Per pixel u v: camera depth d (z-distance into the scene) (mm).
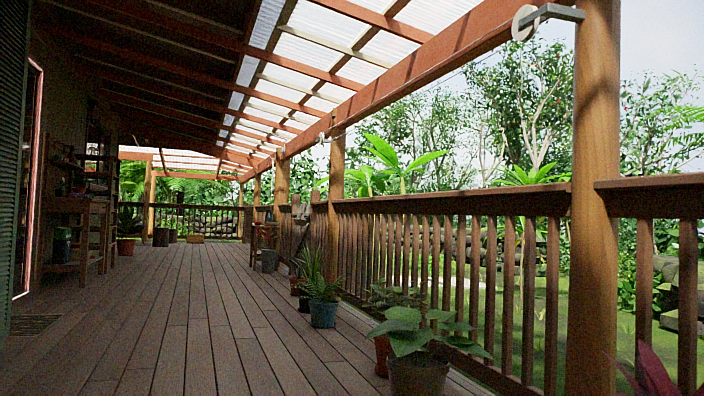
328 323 3434
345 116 4248
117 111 7876
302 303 3942
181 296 4466
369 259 3597
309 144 5615
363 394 2180
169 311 3879
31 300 4012
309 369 2503
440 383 1904
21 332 2990
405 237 2991
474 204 2265
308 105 5246
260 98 4981
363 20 2758
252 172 11076
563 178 4943
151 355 2637
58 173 5166
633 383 1085
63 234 4771
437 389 1896
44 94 4642
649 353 1156
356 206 3916
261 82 4793
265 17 3292
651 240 1409
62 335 2971
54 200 4681
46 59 4646
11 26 2690
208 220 15829
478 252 2258
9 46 2484
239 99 5682
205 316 3662
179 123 9017
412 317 2114
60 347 2719
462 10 2639
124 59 5764
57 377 2245
